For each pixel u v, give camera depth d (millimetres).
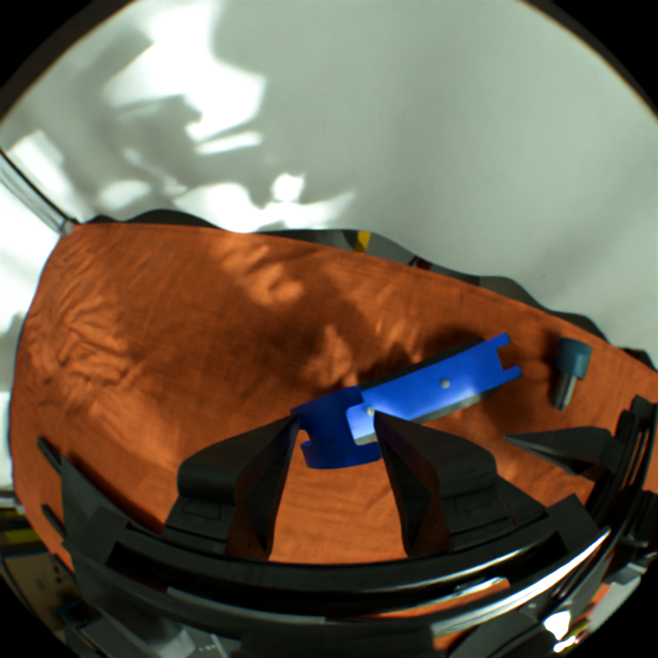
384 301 259
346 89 123
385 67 100
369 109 137
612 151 56
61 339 284
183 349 261
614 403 196
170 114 133
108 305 288
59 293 311
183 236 303
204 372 253
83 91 88
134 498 218
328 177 210
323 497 214
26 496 203
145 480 224
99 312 287
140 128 158
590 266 151
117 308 284
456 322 248
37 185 230
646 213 59
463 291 256
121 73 82
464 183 157
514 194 142
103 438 239
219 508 60
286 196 237
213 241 295
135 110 131
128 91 106
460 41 57
